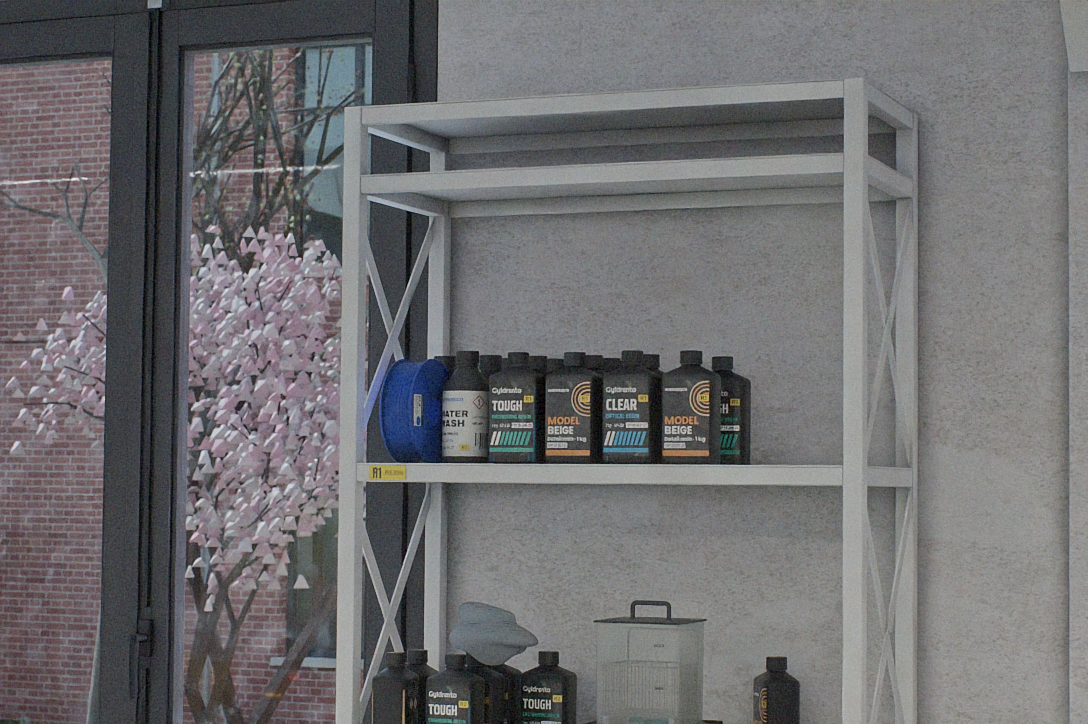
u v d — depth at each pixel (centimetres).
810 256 447.5
